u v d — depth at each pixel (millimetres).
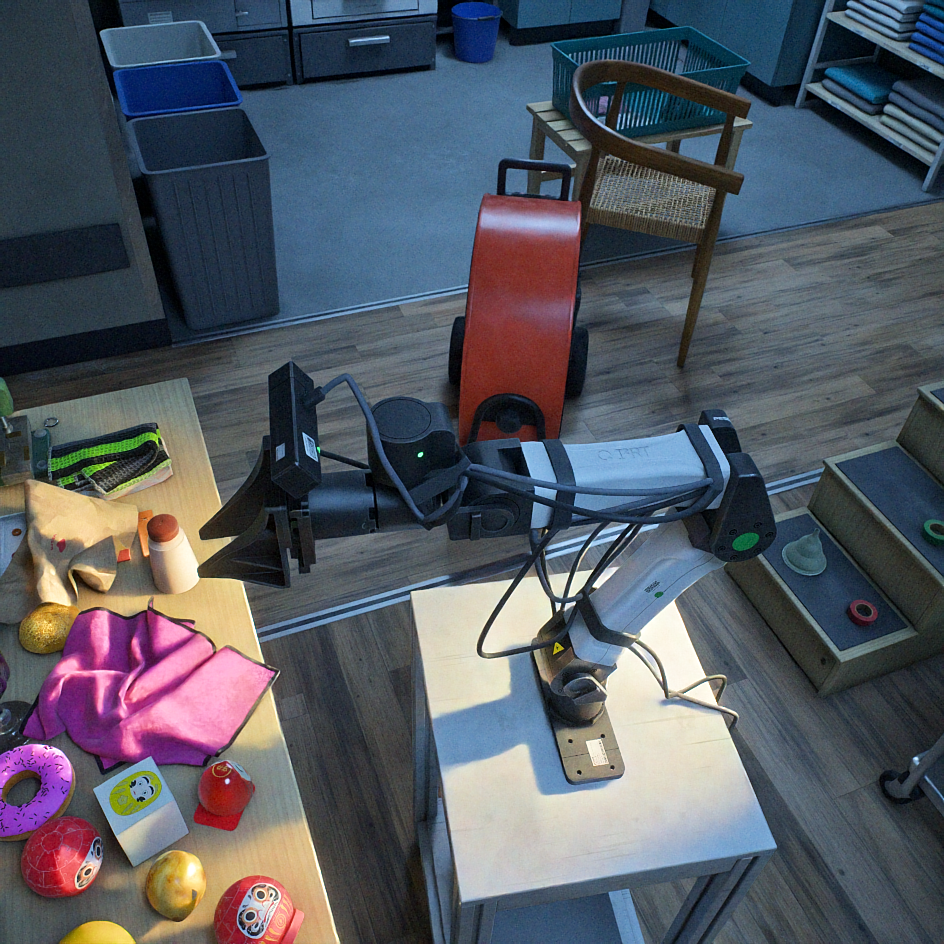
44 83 2214
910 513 1972
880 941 1646
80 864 875
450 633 1165
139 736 1011
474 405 2009
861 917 1675
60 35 2157
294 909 885
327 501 743
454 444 722
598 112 3187
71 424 1416
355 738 1896
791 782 1862
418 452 709
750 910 1677
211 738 1035
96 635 1098
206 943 886
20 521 1263
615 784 1025
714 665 2060
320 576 2201
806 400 2761
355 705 1952
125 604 1173
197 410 2622
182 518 1284
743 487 783
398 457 707
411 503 733
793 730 1949
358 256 3255
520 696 1102
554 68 3146
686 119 3114
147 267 2639
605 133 2419
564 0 4708
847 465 2075
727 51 3137
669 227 2629
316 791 1810
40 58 2175
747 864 1001
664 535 895
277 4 4052
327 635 2079
